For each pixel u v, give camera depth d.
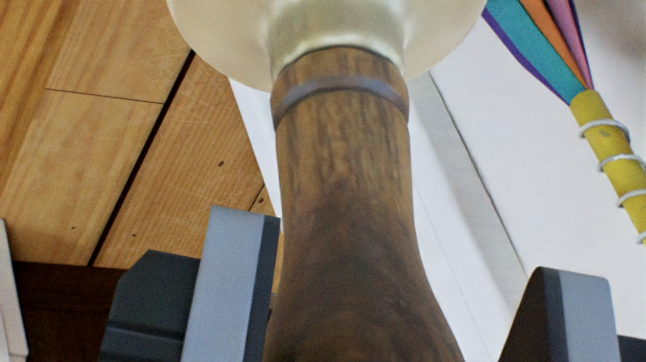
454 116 0.615
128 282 0.126
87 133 1.688
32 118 1.643
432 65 0.196
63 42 1.570
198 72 1.666
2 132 1.639
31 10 1.515
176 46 1.625
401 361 0.137
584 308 0.129
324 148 0.160
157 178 1.784
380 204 0.155
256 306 0.121
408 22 0.180
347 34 0.169
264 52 0.182
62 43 1.570
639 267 0.503
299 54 0.170
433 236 0.592
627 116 0.516
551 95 0.557
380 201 0.156
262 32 0.179
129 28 1.583
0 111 1.613
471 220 0.569
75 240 1.828
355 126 0.161
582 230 0.533
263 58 0.185
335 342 0.139
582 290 0.131
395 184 0.159
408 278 0.148
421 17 0.182
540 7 0.485
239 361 0.115
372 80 0.166
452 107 0.617
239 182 1.834
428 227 0.596
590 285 0.132
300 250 0.153
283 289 0.151
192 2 0.183
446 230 0.574
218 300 0.121
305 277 0.149
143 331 0.122
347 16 0.171
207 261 0.124
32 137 1.667
